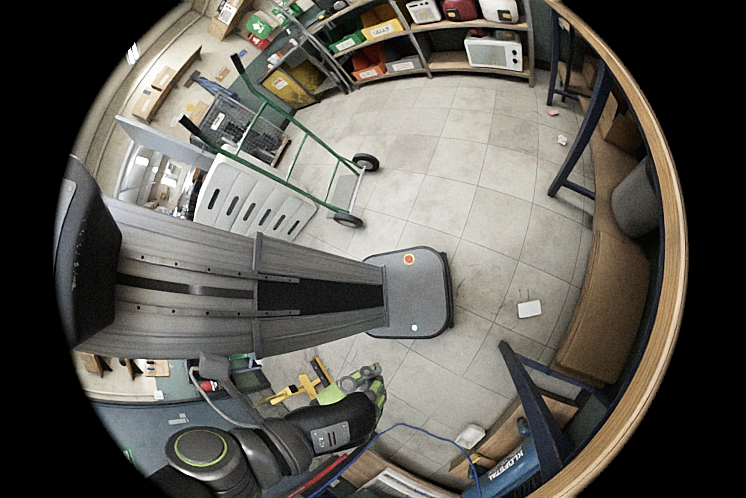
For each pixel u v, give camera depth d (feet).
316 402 0.487
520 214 2.479
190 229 0.707
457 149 3.222
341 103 5.714
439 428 2.384
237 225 3.713
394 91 4.456
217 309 0.791
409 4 1.565
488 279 2.631
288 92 6.101
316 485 1.302
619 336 0.738
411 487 1.710
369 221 3.984
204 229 0.786
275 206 4.019
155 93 1.764
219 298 0.817
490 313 2.512
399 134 4.023
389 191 3.867
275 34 3.403
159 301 0.501
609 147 1.002
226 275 0.867
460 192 3.091
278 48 4.308
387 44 3.461
